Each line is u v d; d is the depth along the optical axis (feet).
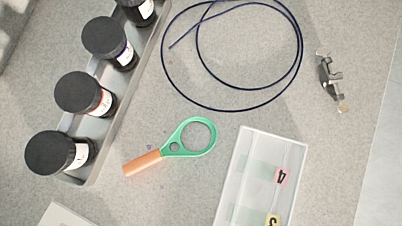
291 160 1.210
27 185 1.225
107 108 1.153
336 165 1.212
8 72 1.319
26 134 1.265
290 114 1.256
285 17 1.339
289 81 1.283
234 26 1.336
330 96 1.266
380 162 4.064
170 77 1.298
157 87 1.291
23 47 1.340
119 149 1.244
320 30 1.323
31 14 1.370
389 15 1.329
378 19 1.327
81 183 1.169
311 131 1.240
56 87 0.997
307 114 1.254
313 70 1.289
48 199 1.213
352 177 1.202
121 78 1.289
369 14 1.332
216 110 1.253
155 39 1.301
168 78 1.284
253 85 1.283
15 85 1.307
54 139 0.964
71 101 0.987
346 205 1.182
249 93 1.277
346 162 1.213
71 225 1.167
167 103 1.277
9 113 1.284
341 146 1.226
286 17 1.329
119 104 1.267
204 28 1.338
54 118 1.276
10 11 1.246
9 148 1.256
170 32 1.338
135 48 1.313
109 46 1.020
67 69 1.316
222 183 1.209
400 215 3.930
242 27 1.334
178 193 1.205
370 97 1.261
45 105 1.287
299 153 1.215
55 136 0.966
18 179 1.231
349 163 1.212
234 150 1.194
